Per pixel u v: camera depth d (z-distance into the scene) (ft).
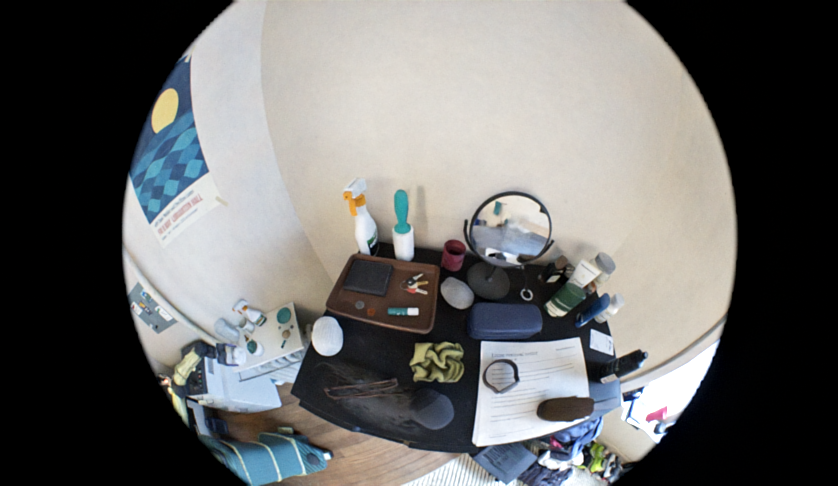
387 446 2.156
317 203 1.731
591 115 0.725
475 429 0.610
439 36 0.632
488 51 0.658
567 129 0.866
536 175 1.165
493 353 0.989
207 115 0.497
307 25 0.468
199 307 1.135
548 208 1.324
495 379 0.851
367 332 1.083
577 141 0.894
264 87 0.810
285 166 1.441
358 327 1.103
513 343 1.036
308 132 1.178
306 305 2.860
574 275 1.163
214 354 0.901
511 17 0.431
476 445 0.525
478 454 1.793
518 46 0.580
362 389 0.784
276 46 0.530
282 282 2.262
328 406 0.649
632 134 0.640
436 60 0.758
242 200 1.314
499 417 0.652
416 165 1.304
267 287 2.096
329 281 2.924
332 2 0.351
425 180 1.381
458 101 0.935
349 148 1.267
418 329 1.039
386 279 1.355
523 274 1.509
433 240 1.813
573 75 0.587
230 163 1.006
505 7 0.380
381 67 0.814
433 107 0.989
